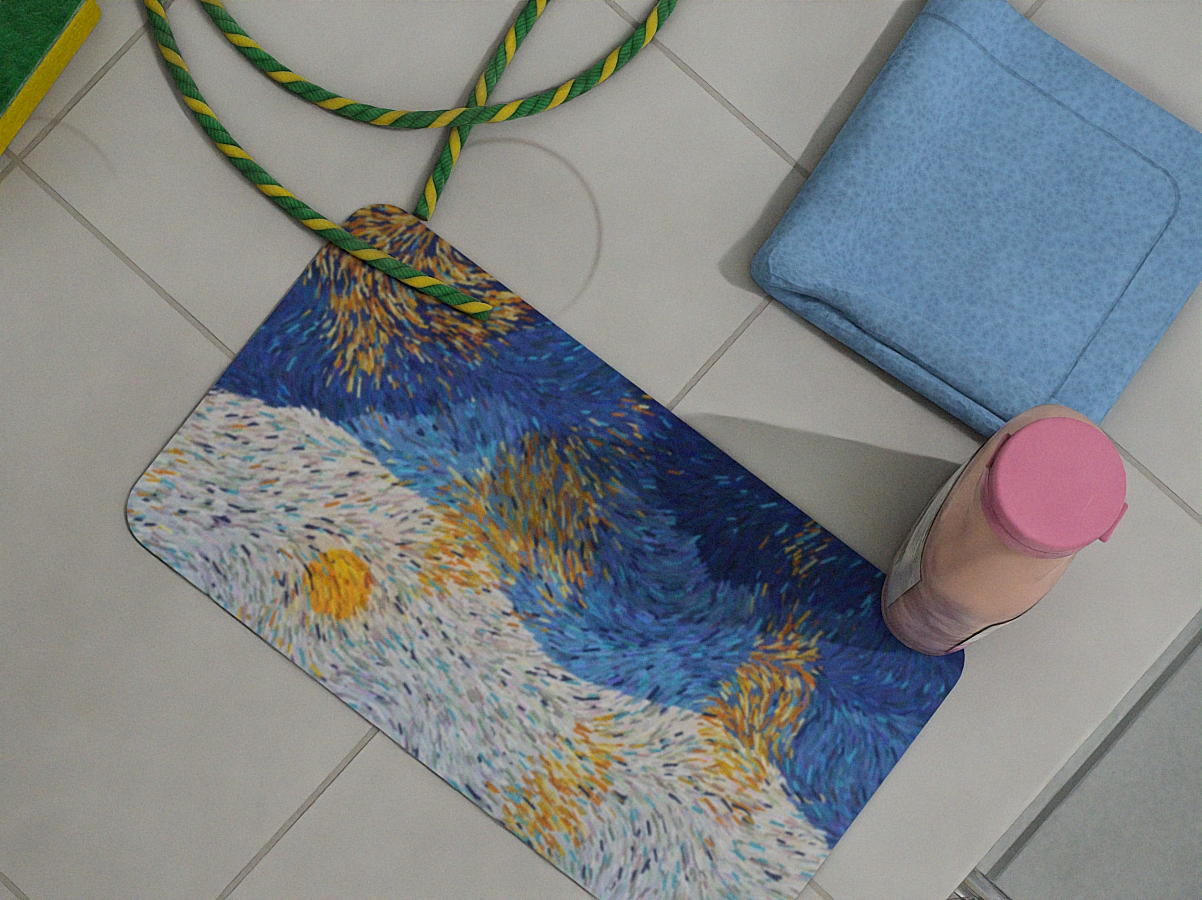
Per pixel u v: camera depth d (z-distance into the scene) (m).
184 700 1.014
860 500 1.025
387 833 1.007
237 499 1.022
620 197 1.041
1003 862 1.551
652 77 1.047
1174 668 1.566
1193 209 1.030
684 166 1.042
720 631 1.016
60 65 1.037
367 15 1.050
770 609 1.017
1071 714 1.014
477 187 1.041
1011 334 1.023
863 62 1.048
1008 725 1.013
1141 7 1.051
